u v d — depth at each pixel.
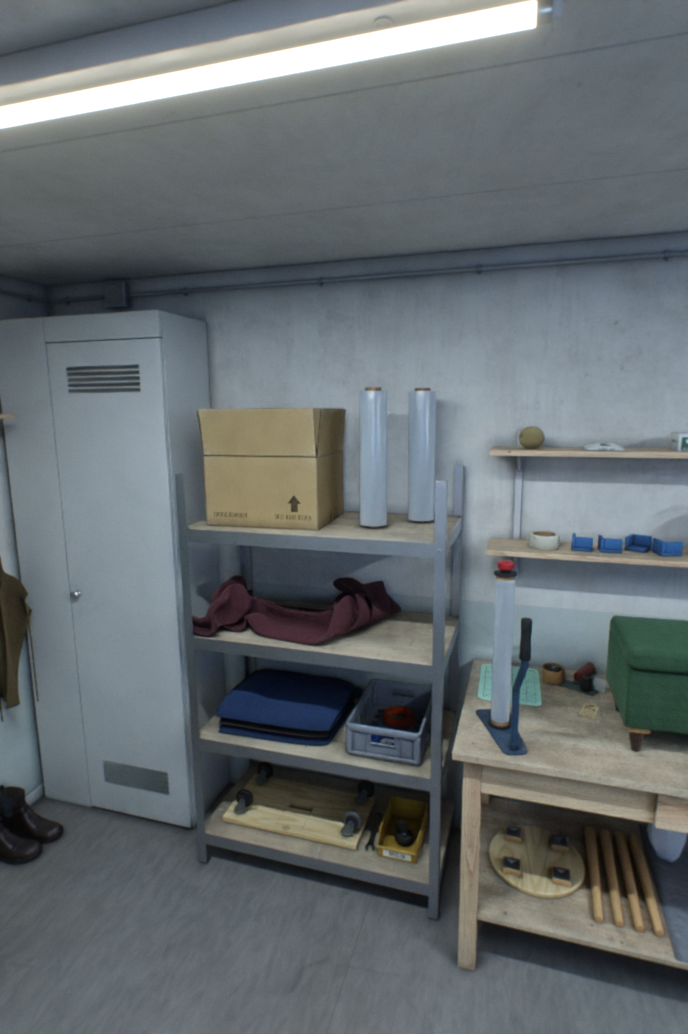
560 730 1.893
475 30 0.770
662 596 2.182
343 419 2.315
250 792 2.440
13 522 2.614
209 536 2.131
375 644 2.140
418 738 2.081
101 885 2.296
